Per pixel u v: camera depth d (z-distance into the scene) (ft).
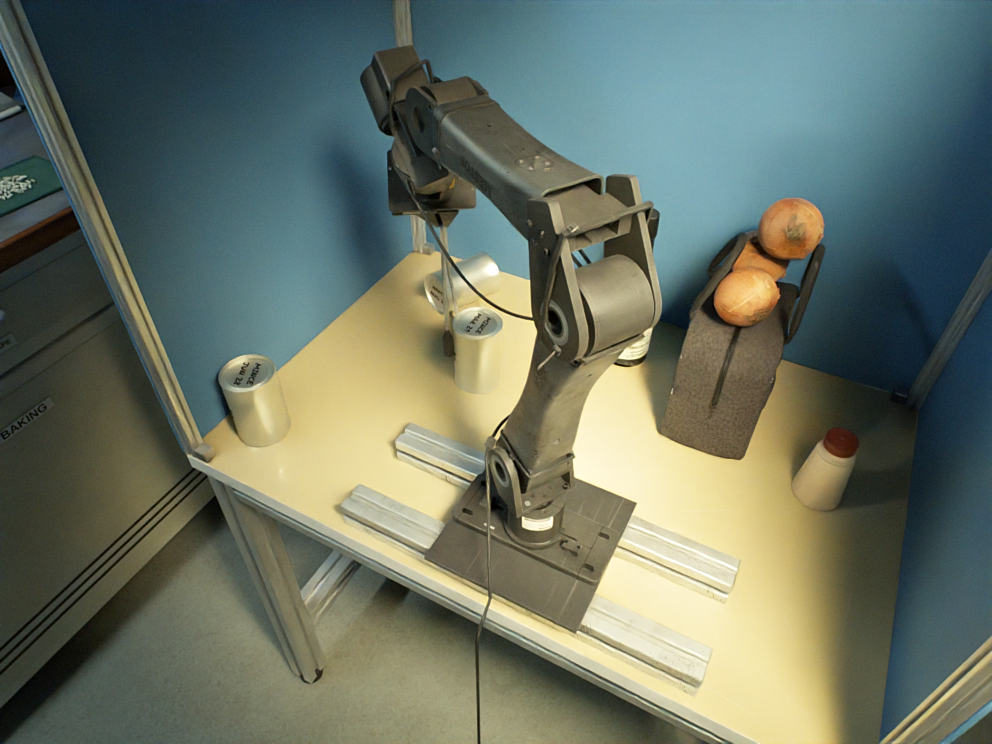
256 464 3.127
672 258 3.606
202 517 5.772
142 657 4.899
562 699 4.694
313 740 4.499
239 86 2.760
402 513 2.775
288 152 3.127
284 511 3.019
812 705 2.357
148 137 2.475
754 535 2.856
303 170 3.254
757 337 2.836
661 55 3.023
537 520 2.483
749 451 3.188
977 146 2.661
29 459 3.983
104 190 2.391
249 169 2.952
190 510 5.379
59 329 3.895
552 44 3.227
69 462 4.235
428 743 4.488
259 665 4.860
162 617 5.121
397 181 2.645
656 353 3.686
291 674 4.814
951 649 1.970
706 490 3.024
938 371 3.210
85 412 4.222
